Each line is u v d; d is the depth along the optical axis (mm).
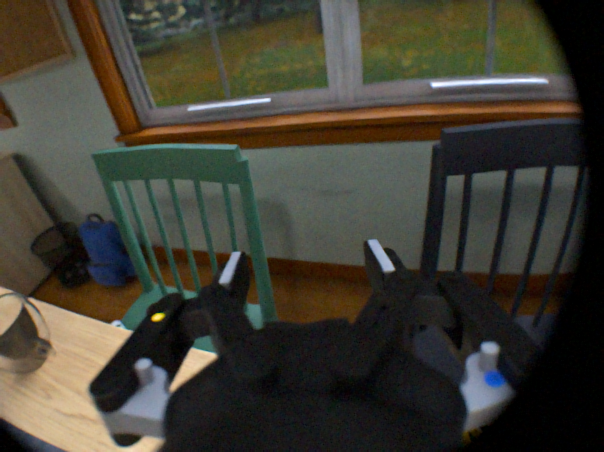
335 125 872
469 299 96
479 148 418
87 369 357
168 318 119
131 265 1508
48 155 1479
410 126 829
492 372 73
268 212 1205
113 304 1429
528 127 387
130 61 1090
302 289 1284
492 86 733
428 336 572
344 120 855
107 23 1014
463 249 499
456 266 518
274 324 109
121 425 85
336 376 74
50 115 1310
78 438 281
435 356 535
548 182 413
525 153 408
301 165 1035
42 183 1644
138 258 802
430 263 516
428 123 807
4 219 1451
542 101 700
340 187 1033
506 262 971
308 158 1011
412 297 106
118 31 1036
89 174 1448
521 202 842
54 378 351
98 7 989
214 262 698
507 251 948
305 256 1275
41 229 1649
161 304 131
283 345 96
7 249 1460
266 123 960
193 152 575
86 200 1581
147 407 86
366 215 1062
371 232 1095
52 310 457
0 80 1265
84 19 970
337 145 952
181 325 130
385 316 92
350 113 883
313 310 1186
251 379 75
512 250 939
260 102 985
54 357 379
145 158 640
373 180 978
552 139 386
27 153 1536
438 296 109
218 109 1051
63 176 1533
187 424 52
